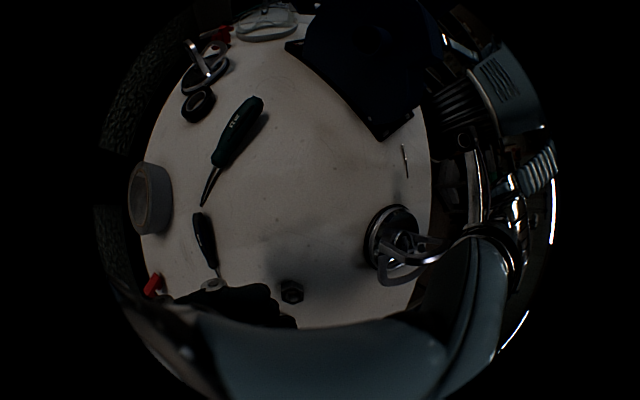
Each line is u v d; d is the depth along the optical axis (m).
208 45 0.069
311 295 0.163
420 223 0.224
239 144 0.136
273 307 0.051
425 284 1.264
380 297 0.195
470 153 0.054
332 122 0.180
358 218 0.185
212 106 0.128
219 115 0.134
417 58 0.062
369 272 0.189
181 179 0.117
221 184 0.137
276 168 0.158
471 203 0.053
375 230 0.177
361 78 0.134
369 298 0.189
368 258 0.180
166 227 0.103
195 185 0.125
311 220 0.167
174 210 0.111
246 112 0.115
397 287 0.207
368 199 0.190
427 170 0.236
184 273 0.106
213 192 0.134
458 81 0.170
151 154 0.088
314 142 0.172
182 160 0.117
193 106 0.115
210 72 0.103
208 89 0.109
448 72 0.999
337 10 0.051
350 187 0.183
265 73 0.152
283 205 0.159
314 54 0.142
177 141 0.111
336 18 0.064
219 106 0.133
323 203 0.172
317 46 0.124
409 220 0.183
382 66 0.099
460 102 0.197
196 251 0.120
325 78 0.176
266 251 0.150
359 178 0.187
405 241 0.162
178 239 0.110
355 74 0.134
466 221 1.370
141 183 0.068
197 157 0.126
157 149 0.094
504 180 0.104
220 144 0.115
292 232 0.161
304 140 0.168
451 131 0.277
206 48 0.072
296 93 0.166
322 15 0.065
